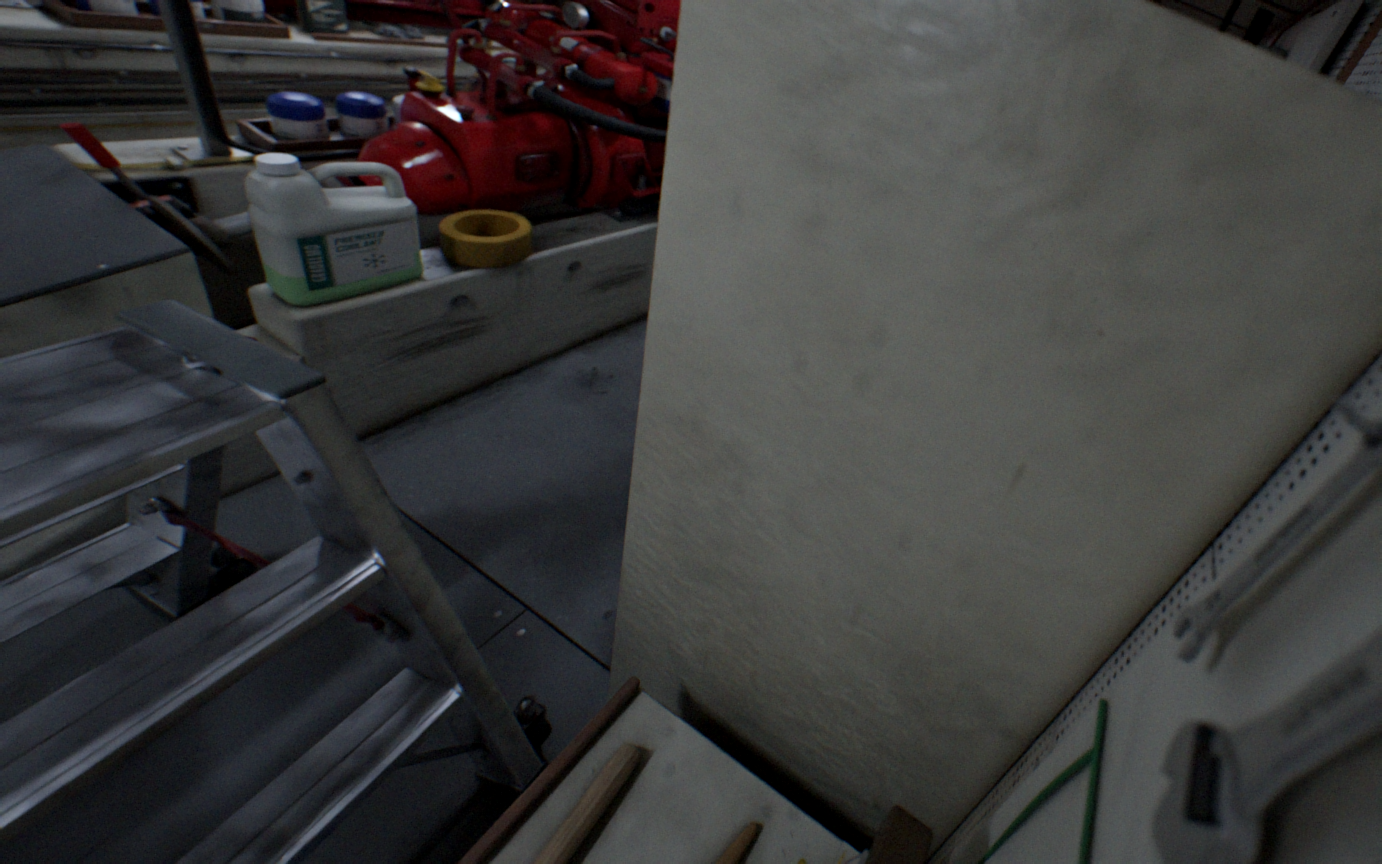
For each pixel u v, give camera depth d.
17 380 0.457
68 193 0.898
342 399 1.074
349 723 0.642
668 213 0.474
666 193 0.467
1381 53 0.601
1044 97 0.335
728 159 0.433
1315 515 0.242
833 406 0.484
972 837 0.544
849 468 0.504
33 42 1.321
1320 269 0.315
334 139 1.324
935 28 0.344
